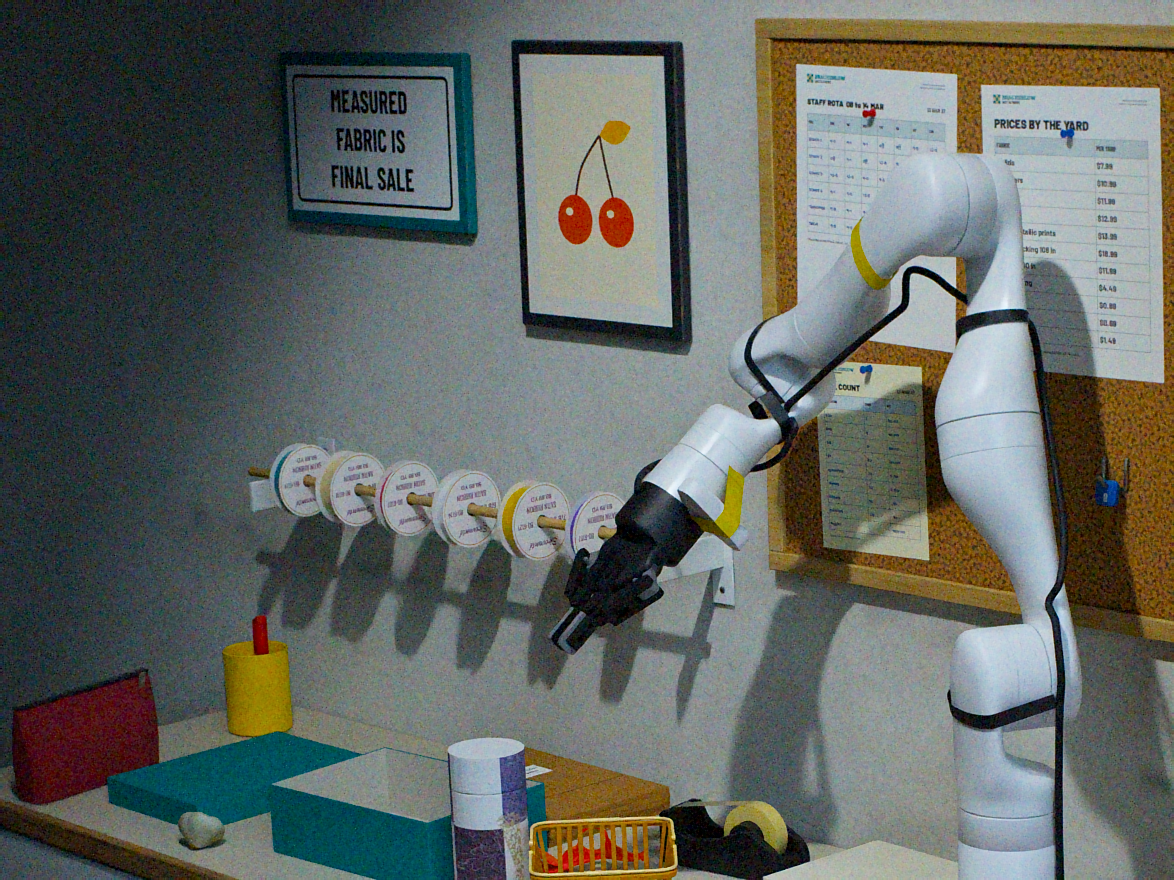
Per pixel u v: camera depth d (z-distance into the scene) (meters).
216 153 3.630
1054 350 2.789
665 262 3.112
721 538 2.846
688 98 3.059
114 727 3.437
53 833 3.315
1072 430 2.797
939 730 3.016
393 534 3.552
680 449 2.855
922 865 2.983
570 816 3.180
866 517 3.001
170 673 3.945
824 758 3.137
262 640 3.614
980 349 2.615
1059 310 2.774
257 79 3.543
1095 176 2.709
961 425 2.604
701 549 3.140
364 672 3.650
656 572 2.830
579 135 3.158
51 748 3.363
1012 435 2.597
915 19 2.823
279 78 3.514
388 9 3.351
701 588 3.208
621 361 3.215
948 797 3.028
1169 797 2.830
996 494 2.599
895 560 2.989
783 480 3.069
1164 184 2.660
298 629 3.725
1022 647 2.593
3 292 4.031
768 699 3.175
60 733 3.375
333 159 3.450
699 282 3.108
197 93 3.631
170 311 3.768
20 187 3.948
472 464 3.423
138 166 3.750
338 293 3.524
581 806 3.211
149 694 3.488
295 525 3.682
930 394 2.908
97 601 4.031
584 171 3.165
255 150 3.575
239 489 3.747
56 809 3.353
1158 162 2.657
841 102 2.900
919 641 3.007
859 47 2.869
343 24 3.411
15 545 4.147
